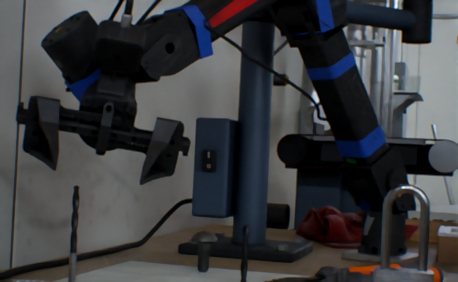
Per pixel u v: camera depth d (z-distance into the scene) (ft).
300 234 4.850
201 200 3.861
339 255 4.022
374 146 3.741
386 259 2.350
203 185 3.860
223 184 3.834
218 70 5.660
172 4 4.730
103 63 2.723
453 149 6.069
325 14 3.468
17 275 2.896
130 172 4.232
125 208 4.188
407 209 3.812
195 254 3.743
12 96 3.107
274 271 3.323
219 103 5.715
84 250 3.750
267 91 3.899
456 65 22.673
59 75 3.453
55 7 3.396
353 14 4.168
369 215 3.857
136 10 4.223
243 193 3.880
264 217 3.904
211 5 3.182
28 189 3.244
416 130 22.921
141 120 4.348
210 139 3.858
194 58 3.122
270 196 7.359
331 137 6.332
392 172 3.751
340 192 6.634
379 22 4.263
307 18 3.519
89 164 3.764
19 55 3.144
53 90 3.408
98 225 3.884
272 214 6.557
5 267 3.108
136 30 2.680
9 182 3.111
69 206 3.589
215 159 3.833
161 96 4.619
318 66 3.627
